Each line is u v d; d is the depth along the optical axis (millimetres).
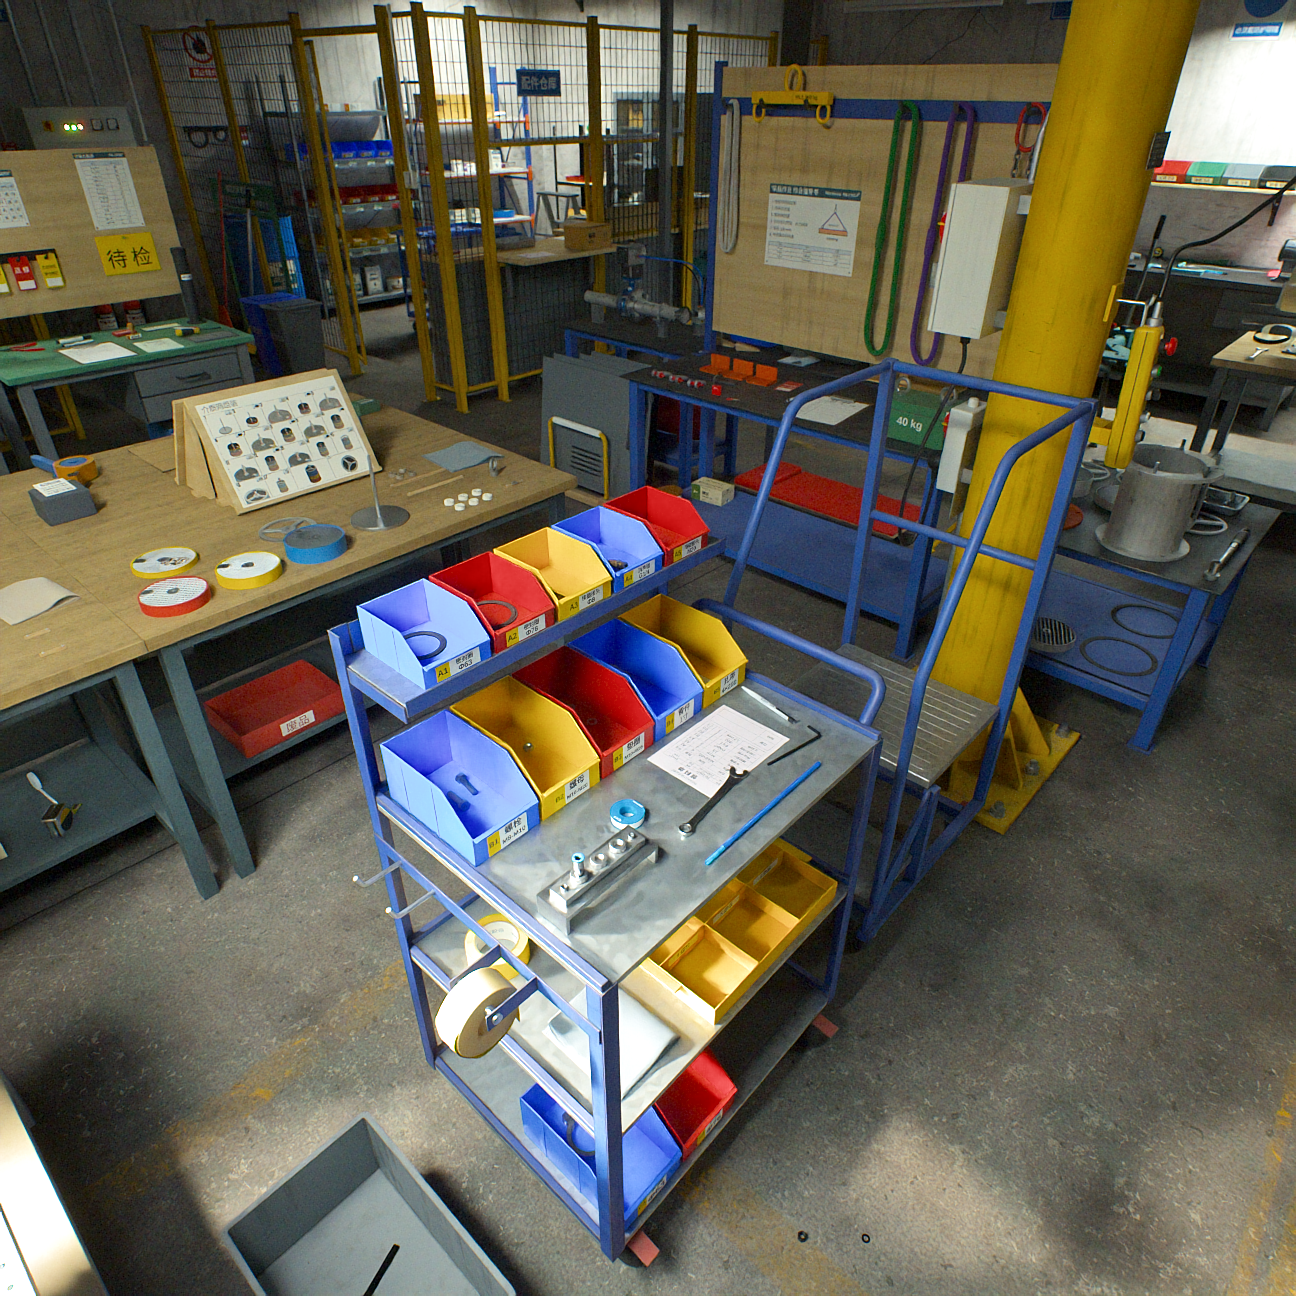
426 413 5739
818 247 3439
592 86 5590
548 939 1147
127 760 2437
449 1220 1454
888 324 3296
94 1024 1992
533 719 1491
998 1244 1626
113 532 2348
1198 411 5898
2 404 3820
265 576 2101
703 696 1584
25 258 3683
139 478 2671
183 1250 1607
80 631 1922
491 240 5438
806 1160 1751
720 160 3581
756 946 1595
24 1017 2006
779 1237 1633
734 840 1313
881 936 2216
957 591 1622
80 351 3728
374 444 2940
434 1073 1899
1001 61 6338
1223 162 5704
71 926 2223
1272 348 4223
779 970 1957
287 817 2561
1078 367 2100
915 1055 1943
